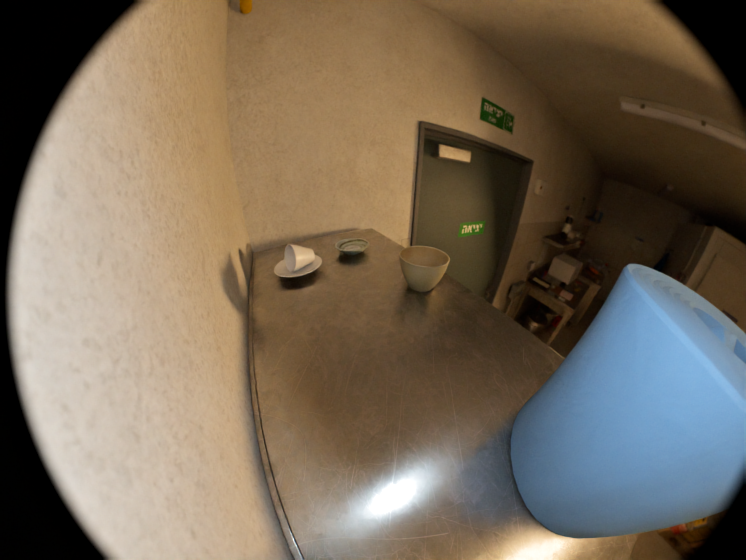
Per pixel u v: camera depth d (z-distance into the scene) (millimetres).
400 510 128
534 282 2059
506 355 284
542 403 151
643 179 1583
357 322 332
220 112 262
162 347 83
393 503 134
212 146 232
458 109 671
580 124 1061
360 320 337
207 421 103
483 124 773
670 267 1640
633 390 62
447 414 211
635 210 2437
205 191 206
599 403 83
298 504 122
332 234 709
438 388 240
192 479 58
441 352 288
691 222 1319
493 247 1460
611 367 83
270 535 85
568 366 135
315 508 122
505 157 1036
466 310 371
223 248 271
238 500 84
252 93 332
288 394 217
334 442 178
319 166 557
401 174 725
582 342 128
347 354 277
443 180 902
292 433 179
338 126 514
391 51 426
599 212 2866
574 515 74
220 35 155
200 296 160
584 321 2907
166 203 108
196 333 134
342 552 93
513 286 1855
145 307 74
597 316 123
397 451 176
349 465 160
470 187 1018
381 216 780
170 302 104
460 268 1351
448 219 1056
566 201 1837
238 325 265
